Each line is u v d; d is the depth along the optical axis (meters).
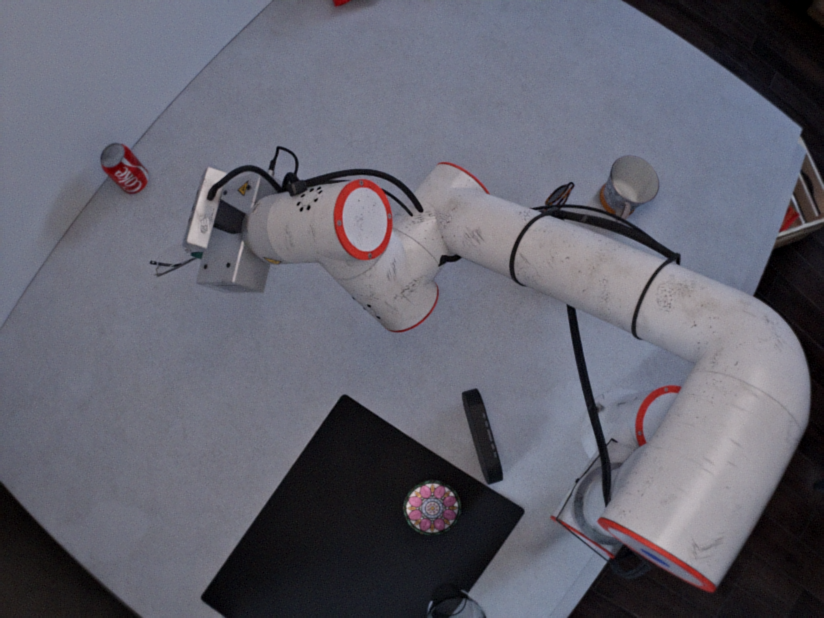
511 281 1.044
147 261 1.046
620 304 0.508
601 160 1.100
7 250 0.921
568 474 0.970
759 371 0.389
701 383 0.419
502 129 1.111
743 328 0.421
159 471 0.962
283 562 0.929
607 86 1.141
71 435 0.971
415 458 0.972
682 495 0.372
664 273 0.489
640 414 0.784
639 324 0.501
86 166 1.004
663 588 1.603
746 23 2.099
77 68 0.824
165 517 0.944
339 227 0.551
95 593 1.414
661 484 0.387
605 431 0.905
